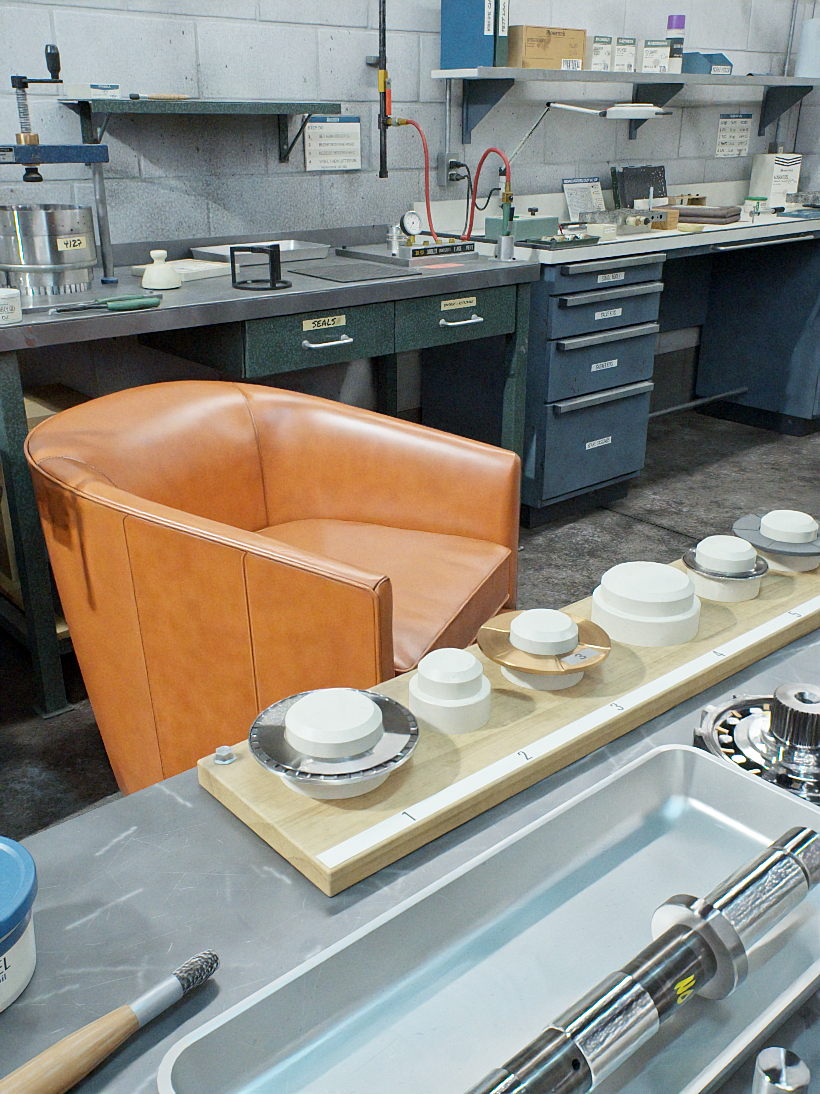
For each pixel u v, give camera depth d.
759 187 4.621
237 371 2.555
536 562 3.301
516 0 3.608
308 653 1.660
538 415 3.385
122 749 1.929
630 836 0.619
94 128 2.805
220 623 1.702
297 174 3.247
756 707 0.727
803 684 0.684
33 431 1.939
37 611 2.354
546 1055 0.433
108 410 2.055
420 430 2.227
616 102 4.071
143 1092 0.460
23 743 2.345
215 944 0.540
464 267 2.950
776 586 0.908
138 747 1.891
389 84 3.278
